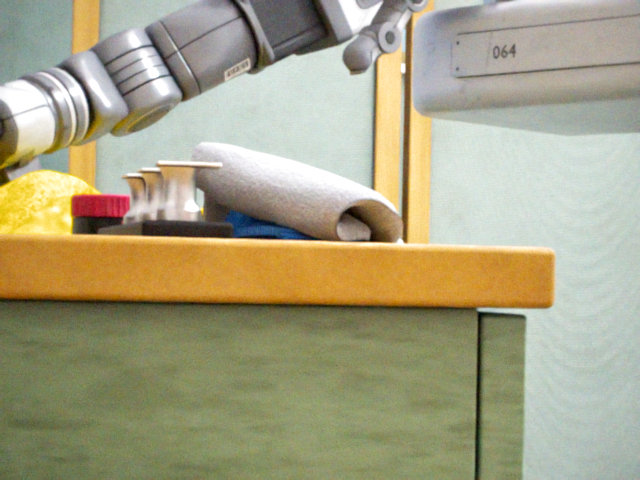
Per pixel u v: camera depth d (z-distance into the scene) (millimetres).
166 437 577
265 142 2286
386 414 593
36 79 1211
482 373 602
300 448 587
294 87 2296
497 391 603
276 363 585
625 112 1413
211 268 569
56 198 1016
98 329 573
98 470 572
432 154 2346
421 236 2326
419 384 596
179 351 578
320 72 2304
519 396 604
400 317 595
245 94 2282
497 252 590
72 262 560
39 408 568
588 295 2457
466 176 2369
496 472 602
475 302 588
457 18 1421
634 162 2495
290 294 575
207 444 580
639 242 2498
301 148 2296
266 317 585
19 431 567
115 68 1260
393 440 593
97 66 1246
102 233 716
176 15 1292
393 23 987
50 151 1227
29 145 1175
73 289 560
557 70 1348
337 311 590
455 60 1418
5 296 556
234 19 1294
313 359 588
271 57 1303
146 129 2253
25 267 556
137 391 575
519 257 592
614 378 2475
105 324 573
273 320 585
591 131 1597
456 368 599
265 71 2288
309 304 579
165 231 611
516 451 604
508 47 1380
